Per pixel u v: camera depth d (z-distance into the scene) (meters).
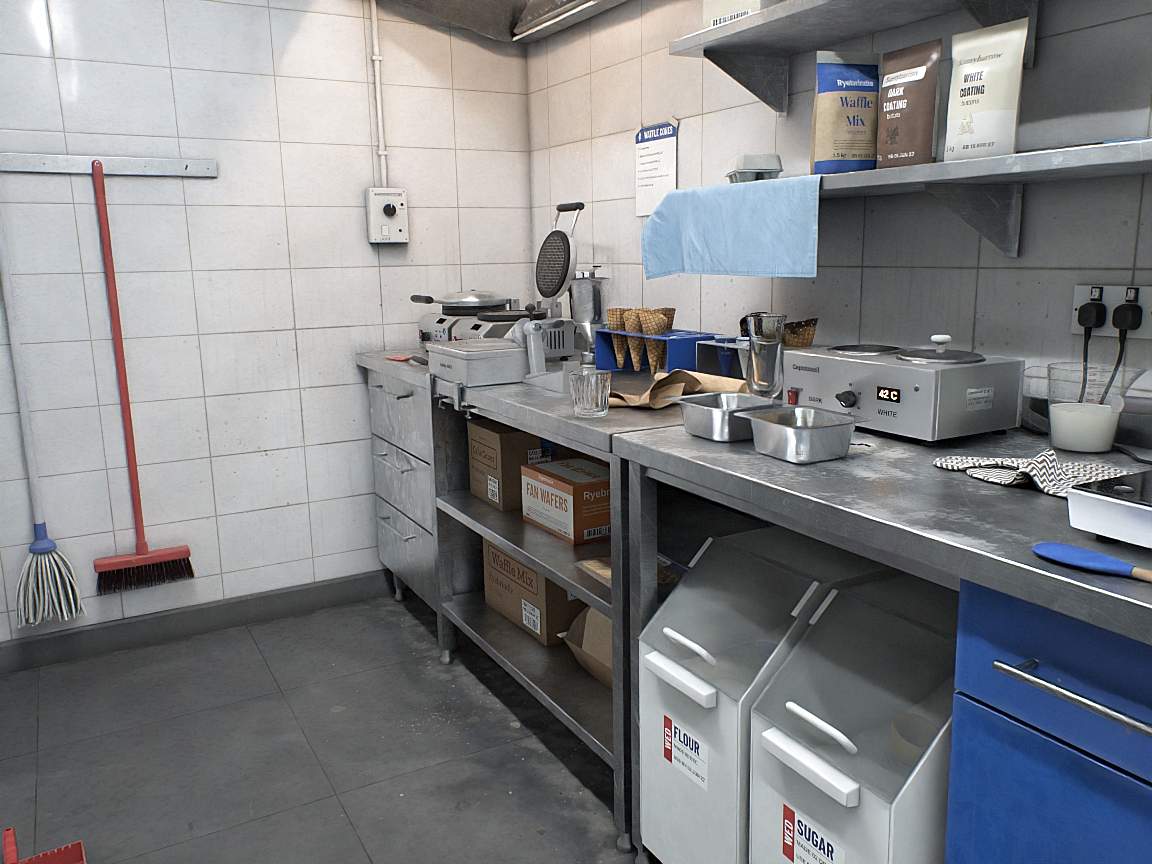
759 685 1.522
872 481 1.370
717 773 1.583
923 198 1.923
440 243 3.321
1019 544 1.079
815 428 1.439
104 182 2.788
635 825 1.893
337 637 3.063
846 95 1.810
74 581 2.851
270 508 3.176
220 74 2.894
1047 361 1.723
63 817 2.128
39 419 2.803
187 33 2.834
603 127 2.968
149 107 2.815
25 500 2.819
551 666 2.368
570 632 2.362
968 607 1.123
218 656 2.941
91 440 2.878
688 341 2.333
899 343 2.017
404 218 3.191
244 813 2.122
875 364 1.655
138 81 2.791
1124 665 0.963
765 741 1.416
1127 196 1.568
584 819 2.071
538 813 2.095
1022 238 1.740
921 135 1.680
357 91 3.101
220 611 3.137
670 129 2.647
